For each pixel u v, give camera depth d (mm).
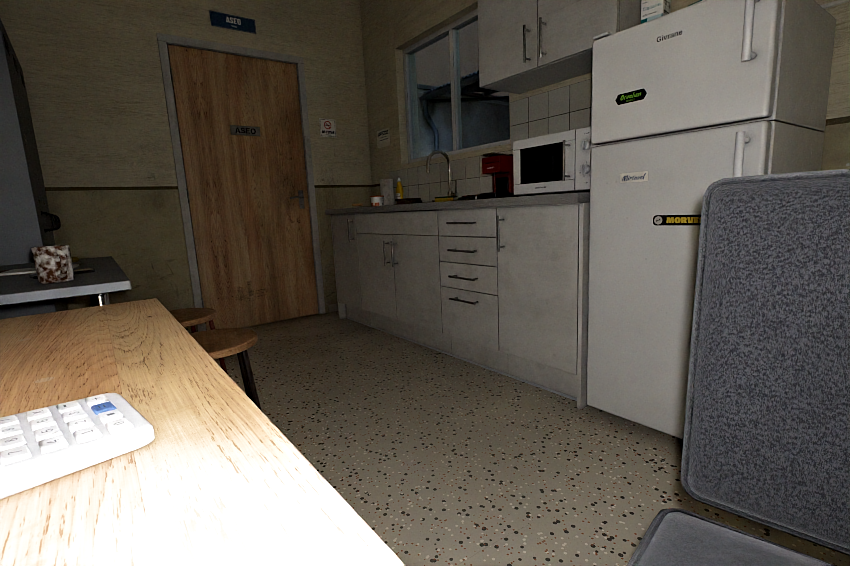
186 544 202
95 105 2845
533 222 1947
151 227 3101
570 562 1091
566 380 2005
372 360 2644
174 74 3086
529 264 1998
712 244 560
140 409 351
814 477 504
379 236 3002
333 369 2523
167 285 3199
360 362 2619
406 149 3705
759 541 536
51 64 2698
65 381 422
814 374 497
